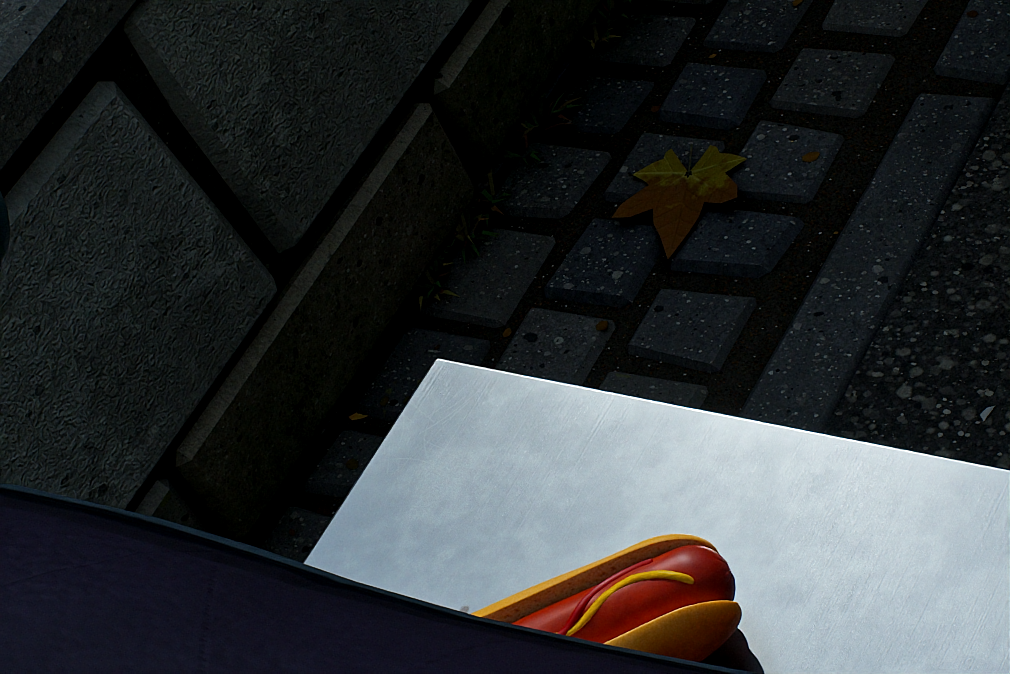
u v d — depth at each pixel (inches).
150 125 71.12
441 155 81.80
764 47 83.92
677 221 79.15
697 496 28.33
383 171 79.61
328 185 77.47
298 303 76.90
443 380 31.47
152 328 71.83
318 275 77.49
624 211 80.04
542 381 30.71
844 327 72.95
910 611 25.94
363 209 78.85
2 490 2.10
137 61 70.27
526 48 84.98
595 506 28.87
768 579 27.05
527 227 82.55
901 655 25.60
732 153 80.94
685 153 81.52
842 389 71.39
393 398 78.96
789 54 83.29
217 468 74.90
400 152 80.06
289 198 76.01
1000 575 25.78
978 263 72.50
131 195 70.27
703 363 74.47
